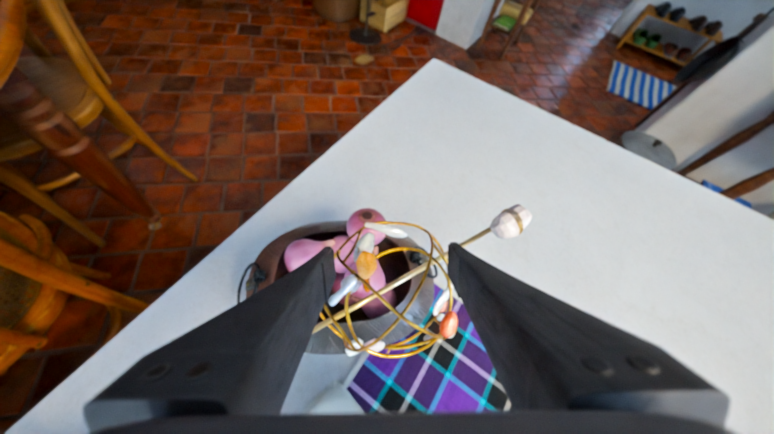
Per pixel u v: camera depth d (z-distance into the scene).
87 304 0.917
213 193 1.203
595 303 0.380
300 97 1.617
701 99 1.262
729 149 1.251
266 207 0.389
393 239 0.303
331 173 0.437
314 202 0.404
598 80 2.237
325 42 1.972
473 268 0.103
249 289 0.267
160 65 1.597
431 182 0.456
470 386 0.303
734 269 0.446
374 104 1.679
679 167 1.479
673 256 0.443
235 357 0.059
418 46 2.123
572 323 0.065
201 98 1.501
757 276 0.445
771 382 0.355
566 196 0.482
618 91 2.161
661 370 0.051
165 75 1.566
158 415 0.050
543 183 0.491
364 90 1.736
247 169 1.295
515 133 0.556
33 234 0.574
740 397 0.340
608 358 0.054
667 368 0.051
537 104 1.930
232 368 0.056
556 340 0.060
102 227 1.058
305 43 1.927
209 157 1.307
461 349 0.322
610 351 0.056
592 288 0.392
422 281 0.124
